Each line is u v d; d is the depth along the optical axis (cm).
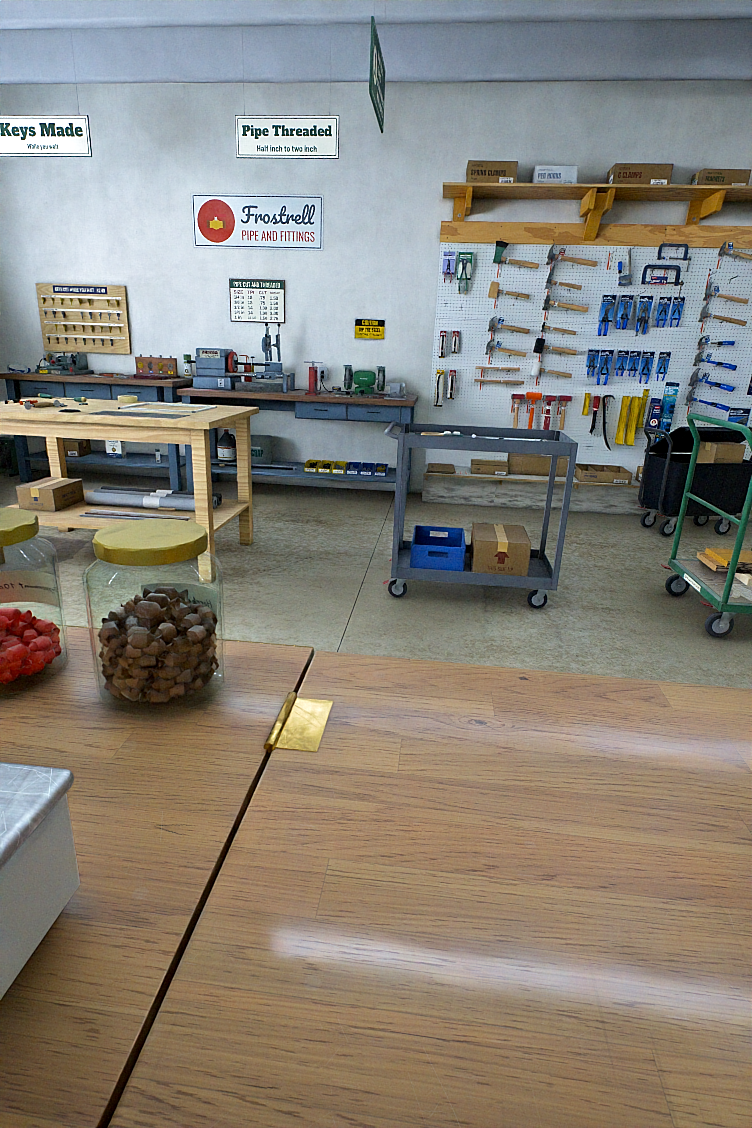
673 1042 29.4
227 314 531.5
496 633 285.8
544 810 44.0
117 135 496.9
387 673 61.8
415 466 554.6
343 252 505.0
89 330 547.5
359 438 552.5
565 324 498.2
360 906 35.9
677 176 461.3
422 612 305.6
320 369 531.6
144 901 35.7
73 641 65.8
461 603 318.4
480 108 462.2
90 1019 29.4
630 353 497.3
